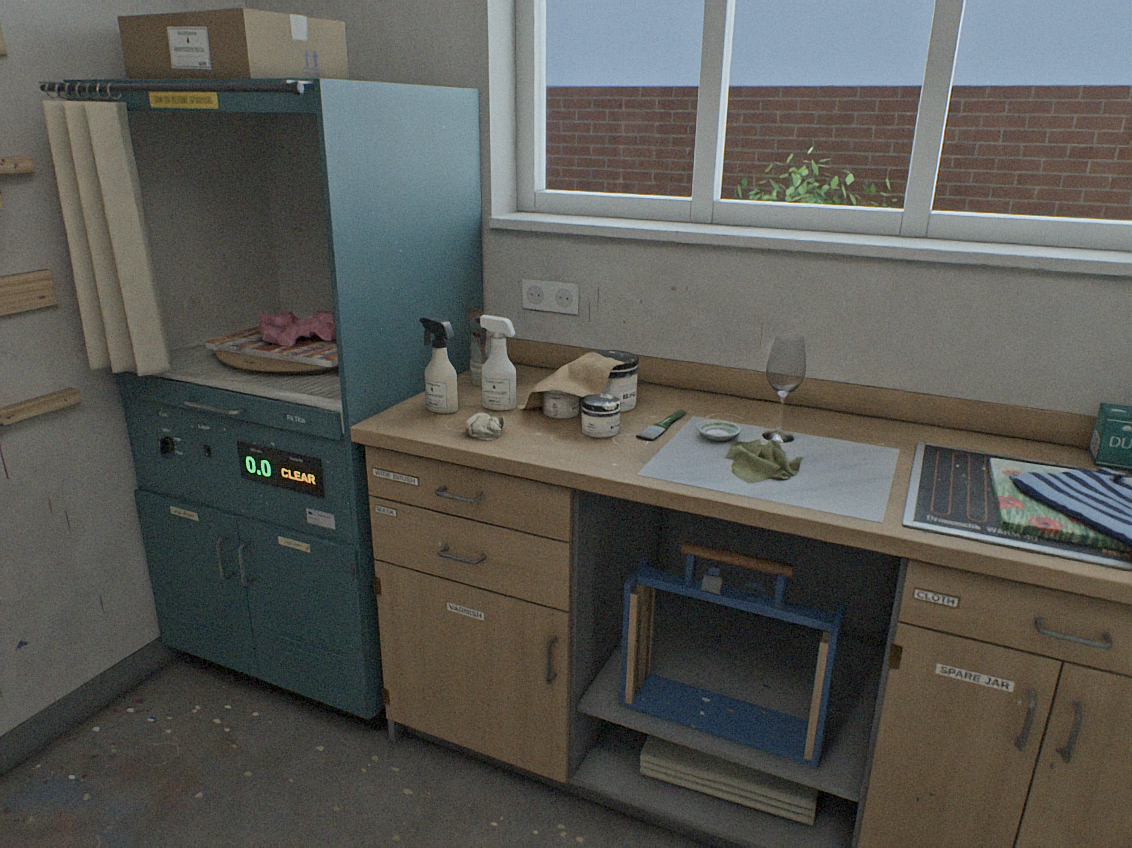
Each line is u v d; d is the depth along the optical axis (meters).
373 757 2.119
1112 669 1.324
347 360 1.808
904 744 1.522
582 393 1.824
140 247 1.861
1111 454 1.665
